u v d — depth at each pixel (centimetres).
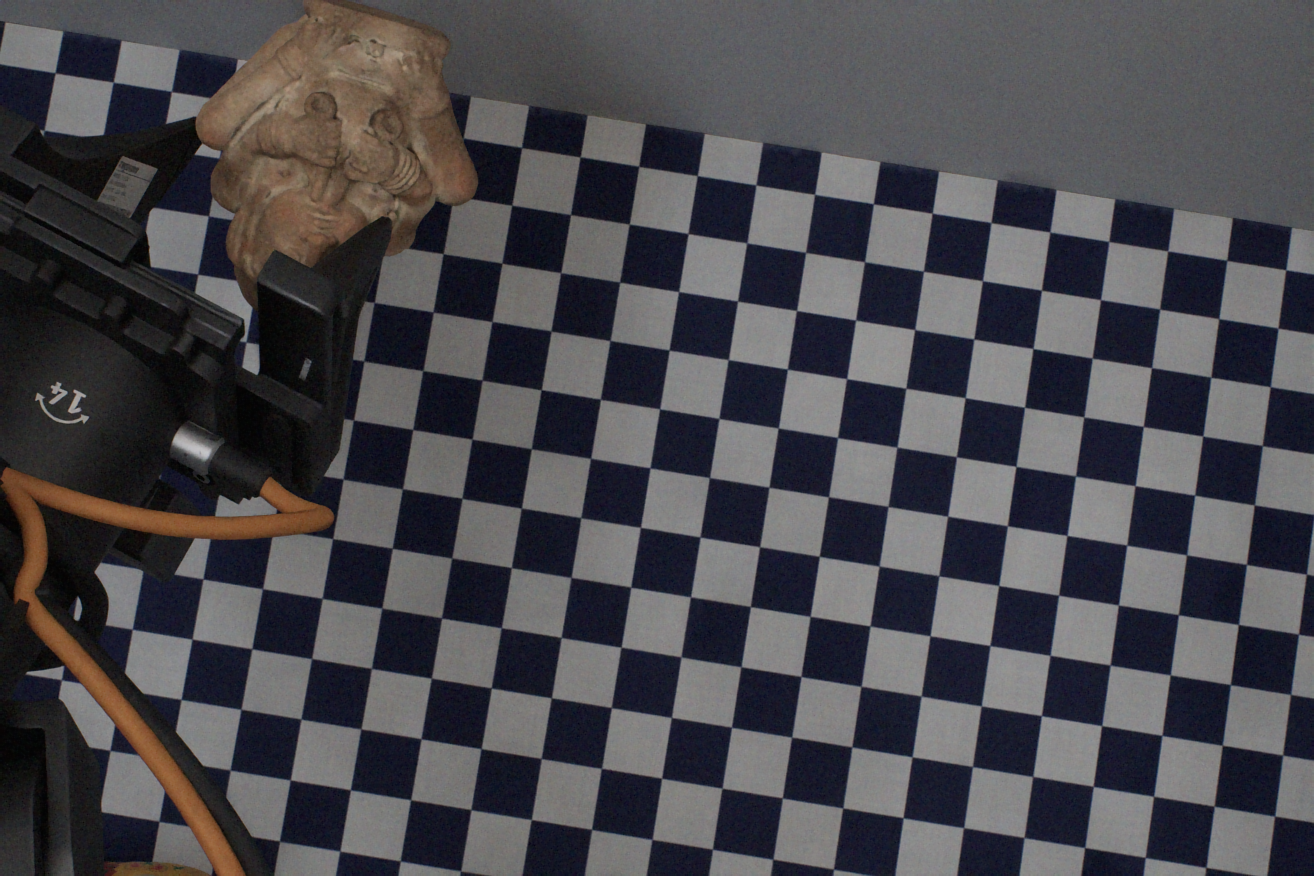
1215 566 101.4
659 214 103.0
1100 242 103.0
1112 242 103.0
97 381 69.1
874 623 101.1
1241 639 101.1
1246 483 101.8
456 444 101.9
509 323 102.5
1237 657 101.0
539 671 100.9
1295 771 100.5
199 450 71.1
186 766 63.7
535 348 102.4
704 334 102.5
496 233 102.9
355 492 101.7
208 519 68.1
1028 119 93.9
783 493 101.7
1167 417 102.1
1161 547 101.5
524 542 101.5
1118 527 101.6
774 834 100.2
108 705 64.0
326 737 100.6
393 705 100.7
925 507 101.7
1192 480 101.8
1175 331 102.5
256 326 102.5
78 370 69.0
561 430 102.0
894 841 100.1
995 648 101.0
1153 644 101.1
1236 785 100.4
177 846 100.0
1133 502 101.7
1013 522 101.6
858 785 100.4
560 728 100.6
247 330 102.4
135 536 77.3
